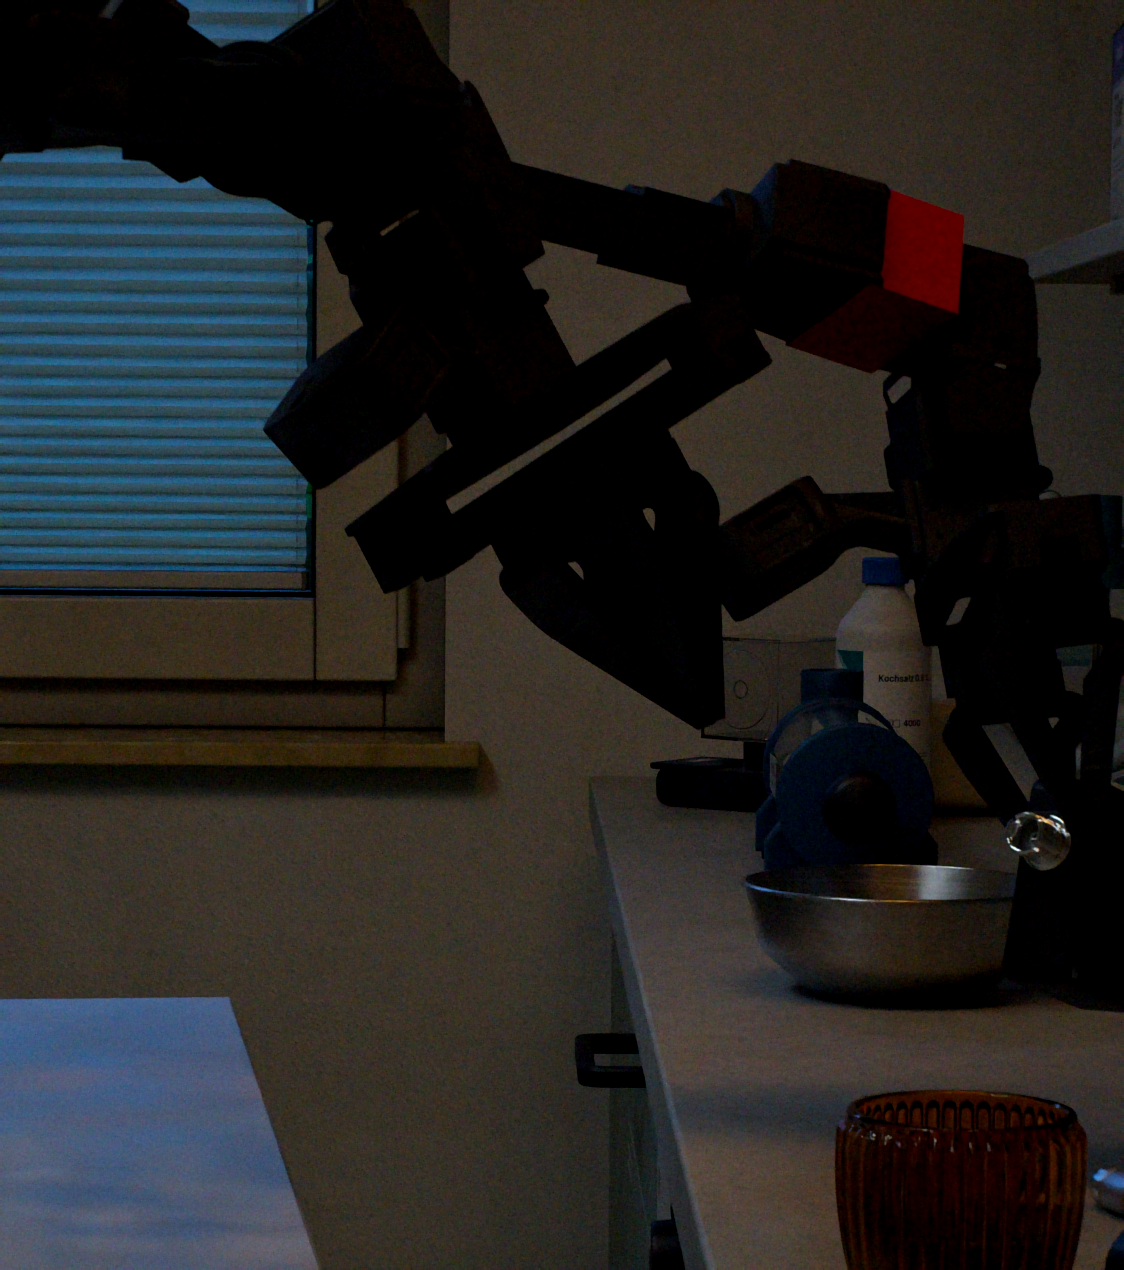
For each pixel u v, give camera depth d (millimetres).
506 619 3101
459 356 1134
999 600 1298
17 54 884
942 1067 1588
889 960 1735
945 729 1384
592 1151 3142
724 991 1807
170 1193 1131
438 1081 3135
